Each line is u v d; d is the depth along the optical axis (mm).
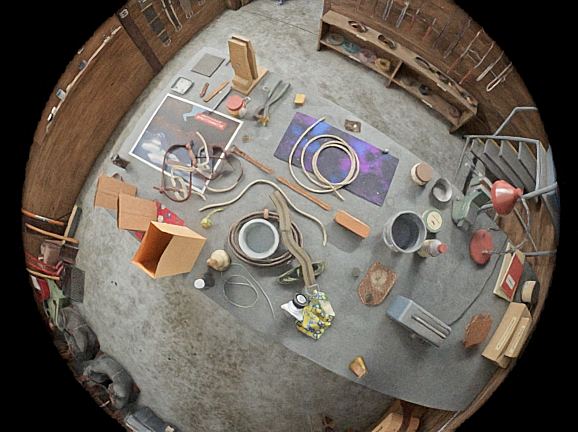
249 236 965
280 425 1808
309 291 1028
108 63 1480
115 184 926
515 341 770
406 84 1964
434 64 1660
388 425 1132
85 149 1851
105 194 875
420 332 854
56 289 1742
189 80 1129
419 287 1025
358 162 1075
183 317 1929
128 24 1311
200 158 1055
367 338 1003
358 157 1084
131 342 1893
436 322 847
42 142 1150
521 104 1187
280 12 2266
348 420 1809
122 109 2055
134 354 1879
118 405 1431
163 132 1105
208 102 1120
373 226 1055
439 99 1958
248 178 1078
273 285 1031
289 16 2256
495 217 1863
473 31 988
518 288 1010
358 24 1679
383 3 1359
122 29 1232
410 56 1683
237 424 1806
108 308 1926
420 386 966
